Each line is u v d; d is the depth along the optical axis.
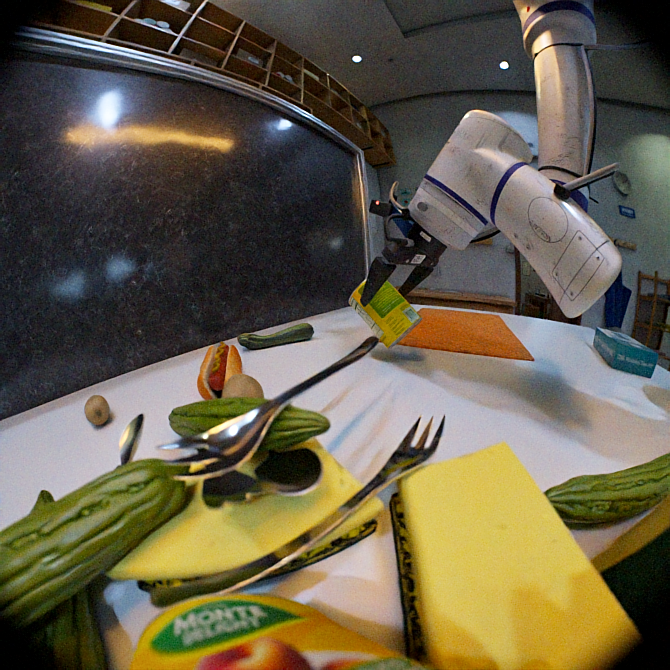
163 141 0.232
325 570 0.059
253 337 0.434
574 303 0.085
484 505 0.055
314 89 0.878
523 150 0.083
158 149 0.233
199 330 0.470
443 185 0.169
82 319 0.200
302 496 0.083
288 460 0.104
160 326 0.380
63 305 0.151
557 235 0.081
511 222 0.127
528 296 4.409
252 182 0.506
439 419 0.191
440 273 2.174
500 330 0.474
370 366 0.342
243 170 0.467
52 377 0.124
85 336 0.210
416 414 0.207
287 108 0.463
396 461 0.103
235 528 0.058
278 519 0.068
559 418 0.118
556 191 0.065
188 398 0.245
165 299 0.383
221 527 0.056
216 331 0.511
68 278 0.153
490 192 0.130
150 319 0.356
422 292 1.893
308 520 0.069
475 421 0.173
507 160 0.096
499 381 0.237
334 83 0.948
